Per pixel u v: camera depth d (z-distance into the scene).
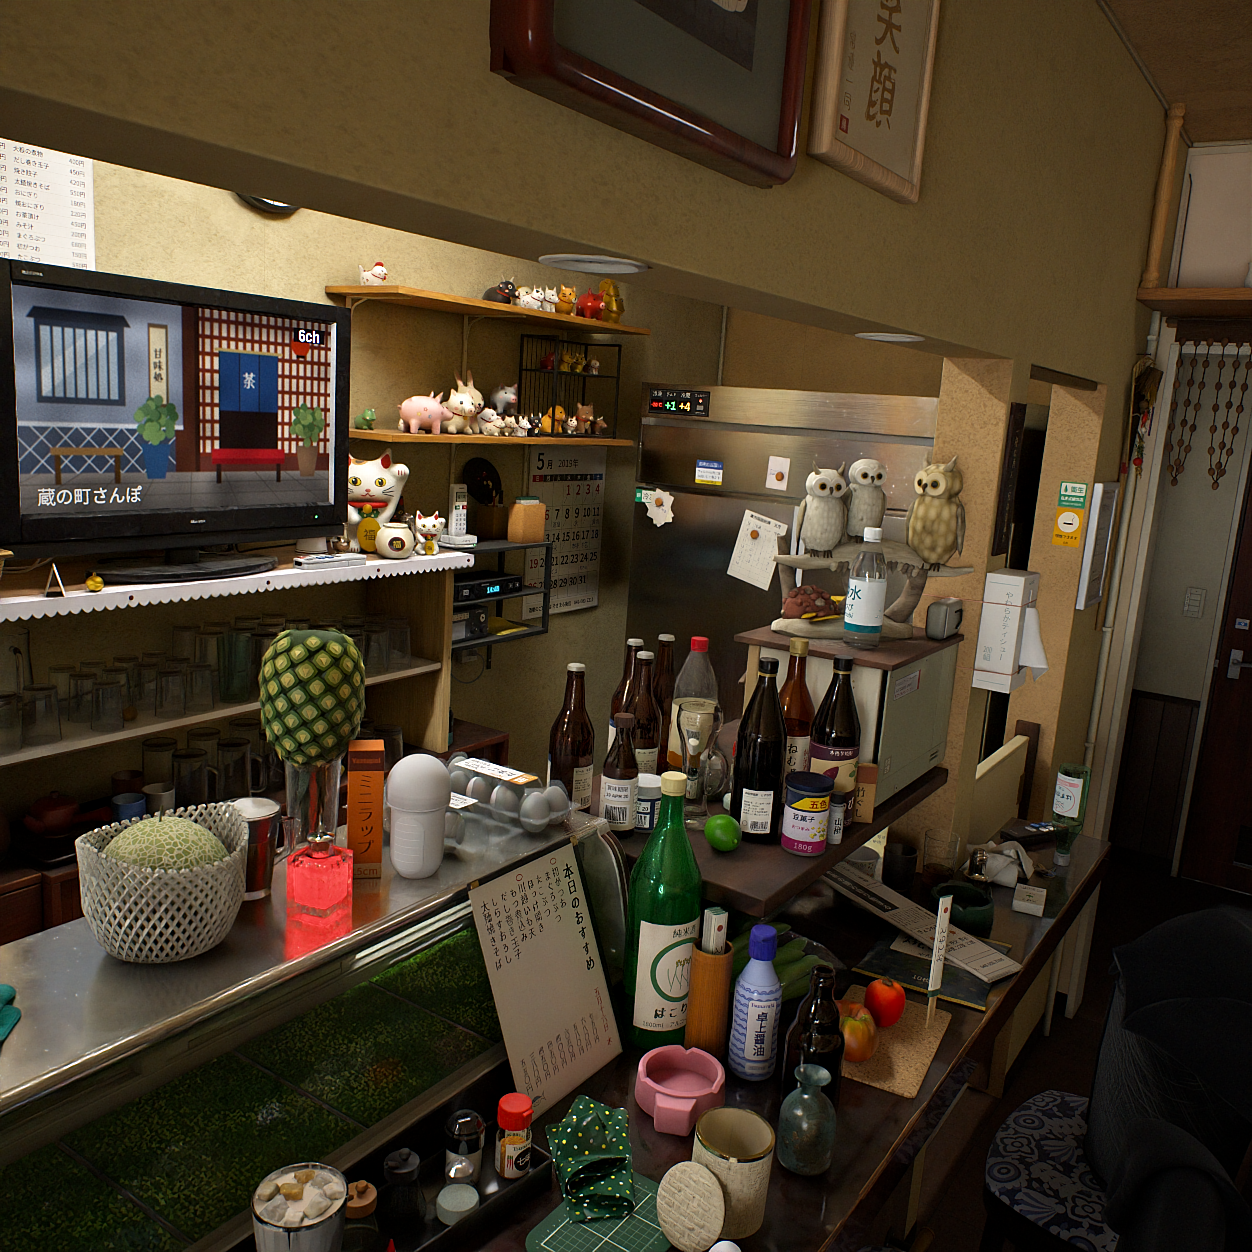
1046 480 2.839
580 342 3.520
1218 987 1.605
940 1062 1.588
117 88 0.592
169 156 0.688
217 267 2.500
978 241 1.769
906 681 1.923
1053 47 1.925
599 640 4.026
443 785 1.398
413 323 3.020
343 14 0.703
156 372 2.130
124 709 2.234
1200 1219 1.270
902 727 1.949
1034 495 3.123
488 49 0.812
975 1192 2.727
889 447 3.097
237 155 0.671
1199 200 3.078
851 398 3.141
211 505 2.279
